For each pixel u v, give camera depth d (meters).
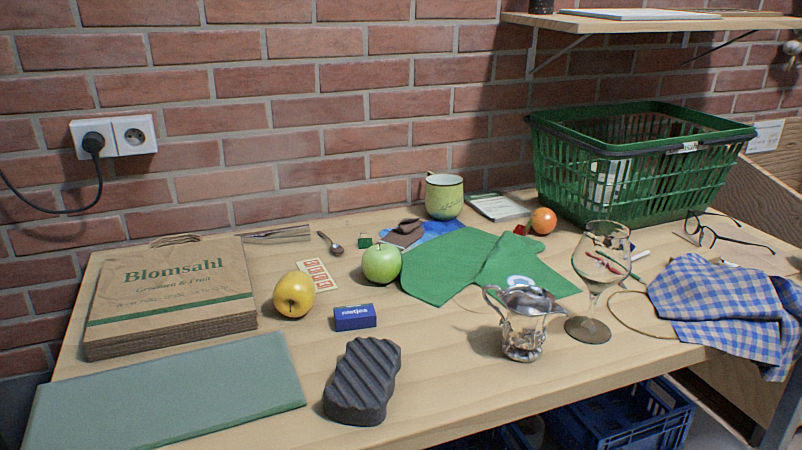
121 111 1.060
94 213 1.121
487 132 1.388
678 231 1.248
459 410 0.736
